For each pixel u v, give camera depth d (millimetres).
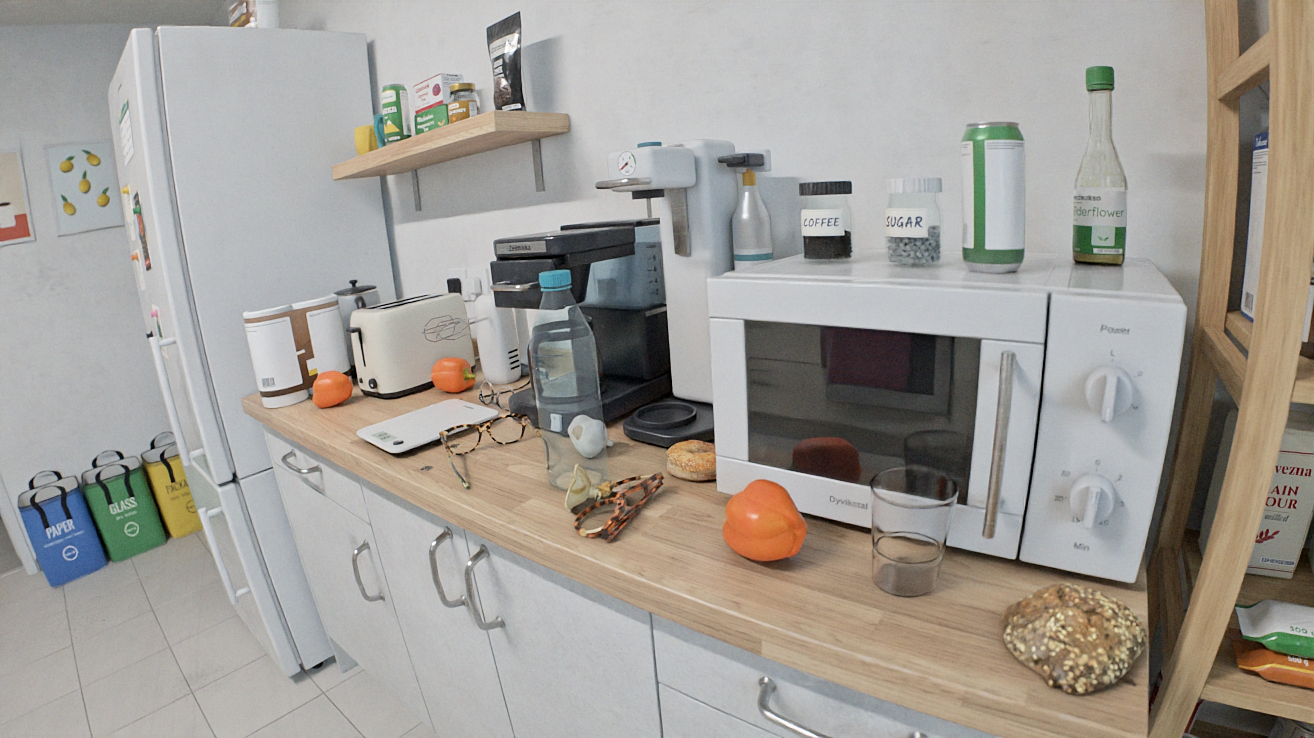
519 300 986
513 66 1161
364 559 1217
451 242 1602
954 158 807
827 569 585
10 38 1869
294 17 1917
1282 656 417
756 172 1013
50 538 2056
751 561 614
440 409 1138
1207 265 594
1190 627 449
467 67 1393
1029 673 407
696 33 1004
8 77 1900
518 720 972
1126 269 562
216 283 1378
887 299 550
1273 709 404
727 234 963
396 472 906
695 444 847
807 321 608
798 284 604
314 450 1122
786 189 988
